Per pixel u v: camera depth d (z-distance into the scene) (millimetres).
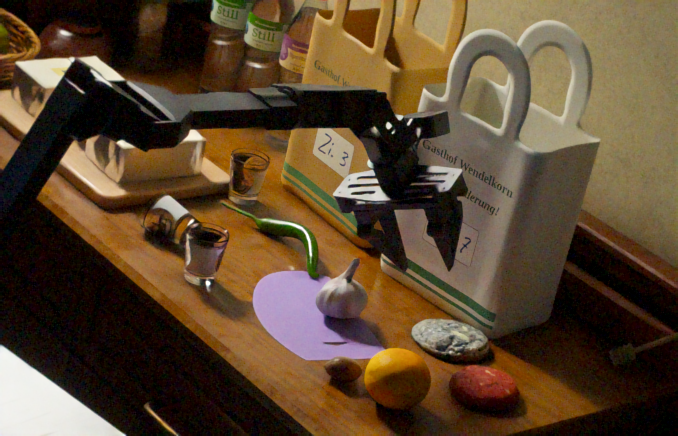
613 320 2214
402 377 1936
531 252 2139
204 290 2127
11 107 2437
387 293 2215
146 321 2154
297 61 2466
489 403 2006
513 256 2117
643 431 2178
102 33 2644
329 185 2349
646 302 2236
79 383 2282
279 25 2510
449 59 2310
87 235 2198
